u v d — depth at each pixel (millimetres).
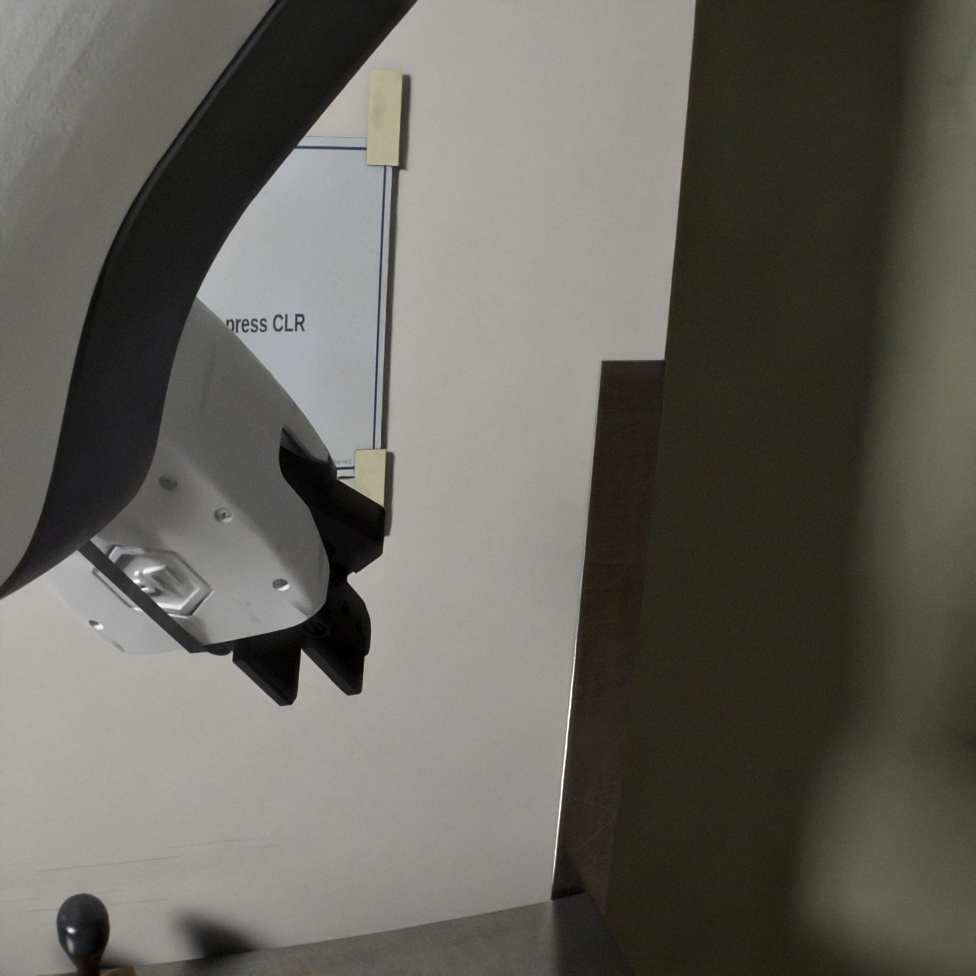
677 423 902
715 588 963
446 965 703
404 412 634
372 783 696
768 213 877
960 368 996
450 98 592
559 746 738
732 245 874
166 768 644
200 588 358
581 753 744
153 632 384
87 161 114
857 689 1062
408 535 657
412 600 670
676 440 907
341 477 632
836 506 987
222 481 324
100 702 618
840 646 1037
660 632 955
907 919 1203
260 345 592
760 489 950
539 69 604
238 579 354
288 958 692
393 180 595
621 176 639
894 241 929
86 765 626
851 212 905
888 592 1041
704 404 906
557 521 689
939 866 1197
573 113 618
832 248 908
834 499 983
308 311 596
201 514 329
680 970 1087
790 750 1052
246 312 584
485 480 664
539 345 652
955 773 1158
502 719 716
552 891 770
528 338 648
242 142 119
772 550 974
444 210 609
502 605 692
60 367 132
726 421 919
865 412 969
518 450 666
